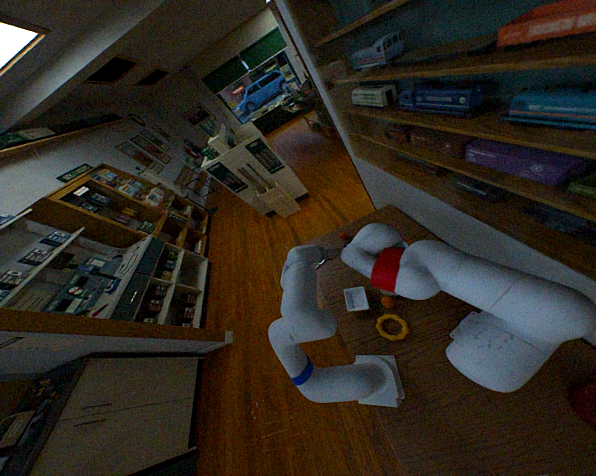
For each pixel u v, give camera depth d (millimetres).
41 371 1330
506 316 227
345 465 1022
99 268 1972
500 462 447
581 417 433
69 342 1112
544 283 216
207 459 1303
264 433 1261
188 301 2192
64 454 960
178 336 1465
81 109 3461
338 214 2358
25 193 1963
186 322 2121
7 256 1581
